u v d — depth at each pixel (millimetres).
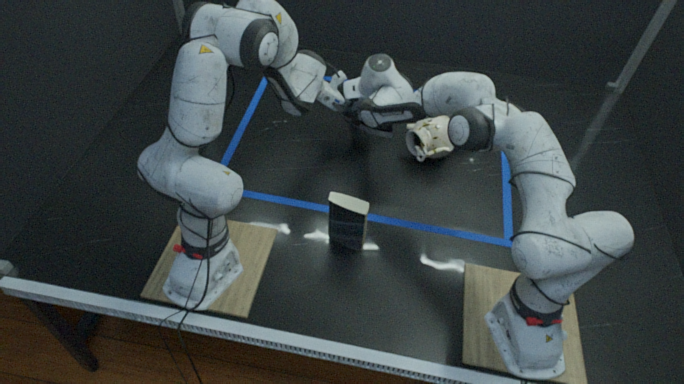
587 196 1565
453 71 2016
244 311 1242
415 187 1568
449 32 1929
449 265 1370
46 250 1362
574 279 1037
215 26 986
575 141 1743
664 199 1522
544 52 1913
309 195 1530
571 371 1166
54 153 1491
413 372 1184
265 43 978
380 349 1197
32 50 1339
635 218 1509
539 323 1120
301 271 1341
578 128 1792
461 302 1292
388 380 1859
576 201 1549
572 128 1791
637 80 1834
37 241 1381
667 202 1504
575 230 958
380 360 1182
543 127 1029
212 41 982
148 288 1278
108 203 1482
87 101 1603
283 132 1727
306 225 1449
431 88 1247
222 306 1250
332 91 1548
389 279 1332
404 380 1861
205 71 951
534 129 1023
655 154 1619
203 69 948
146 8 1856
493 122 1068
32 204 1436
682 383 1168
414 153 1605
